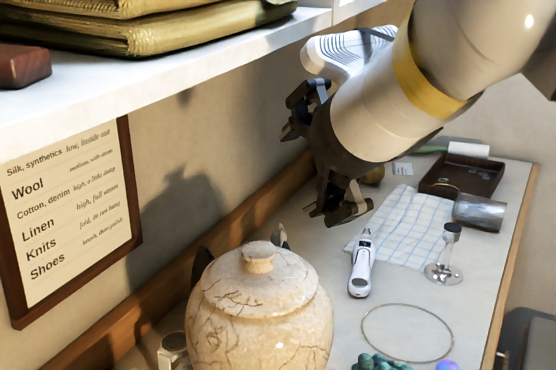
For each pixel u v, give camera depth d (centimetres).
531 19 27.4
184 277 102.4
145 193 91.8
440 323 97.9
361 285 103.1
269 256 67.7
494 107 161.1
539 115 156.9
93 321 87.1
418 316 99.5
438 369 84.7
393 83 37.5
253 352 64.2
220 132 109.3
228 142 112.9
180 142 97.8
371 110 40.6
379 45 46.7
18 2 44.2
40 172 71.1
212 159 108.6
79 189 77.5
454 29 29.4
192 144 101.3
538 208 166.8
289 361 65.2
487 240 122.7
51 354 80.7
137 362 89.5
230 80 108.8
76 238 78.9
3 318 72.0
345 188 52.0
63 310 80.8
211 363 66.5
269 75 123.4
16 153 29.7
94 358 84.5
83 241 80.3
